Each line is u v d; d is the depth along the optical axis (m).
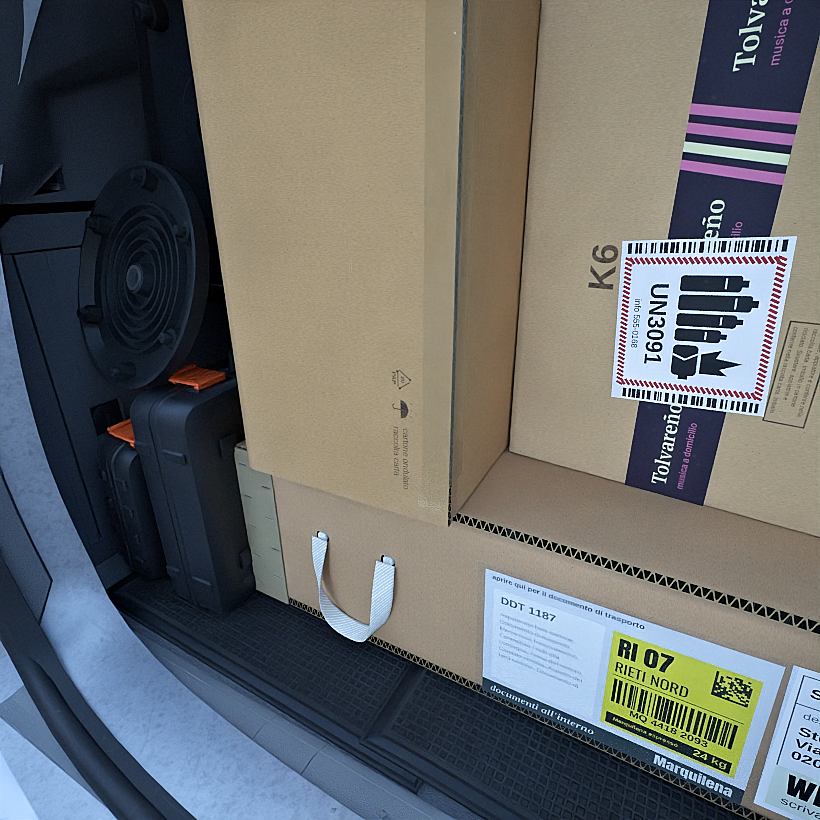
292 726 0.504
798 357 0.383
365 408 0.428
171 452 0.533
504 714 0.507
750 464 0.425
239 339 0.468
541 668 0.468
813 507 0.409
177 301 0.532
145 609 0.643
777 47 0.334
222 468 0.573
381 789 0.446
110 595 0.666
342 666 0.563
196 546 0.580
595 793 0.443
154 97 0.637
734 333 0.399
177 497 0.561
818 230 0.353
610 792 0.444
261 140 0.384
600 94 0.398
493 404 0.483
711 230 0.386
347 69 0.335
